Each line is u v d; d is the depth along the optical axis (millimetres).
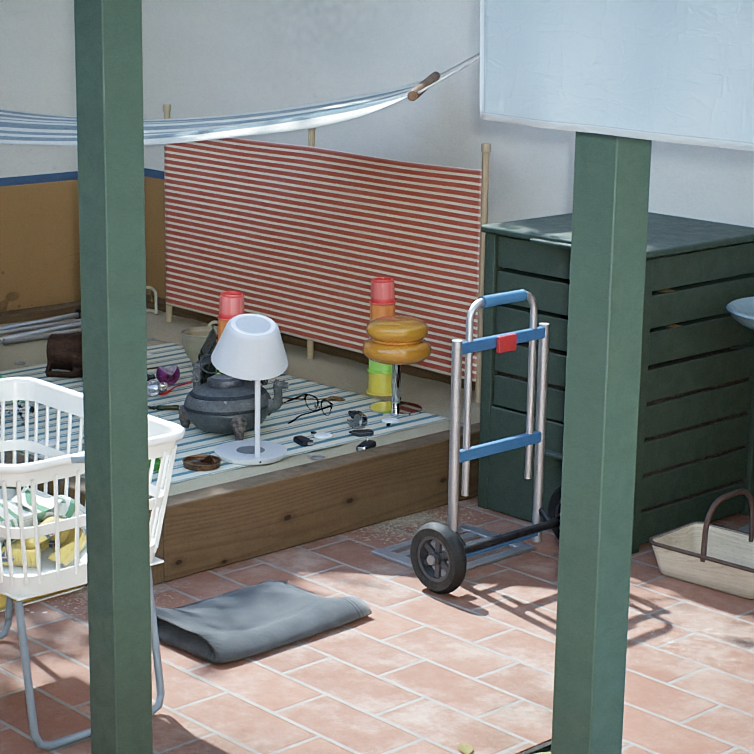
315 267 5862
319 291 5866
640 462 4555
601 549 2714
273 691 3736
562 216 4947
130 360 3063
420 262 5507
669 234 4672
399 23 5669
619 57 2144
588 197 2624
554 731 2833
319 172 5781
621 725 2828
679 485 4705
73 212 6644
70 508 3697
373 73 5786
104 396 3057
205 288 6297
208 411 4947
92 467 3116
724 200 4883
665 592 4336
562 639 2792
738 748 3505
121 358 3050
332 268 5803
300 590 4263
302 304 5935
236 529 4474
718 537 4551
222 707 3656
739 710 3678
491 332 4830
